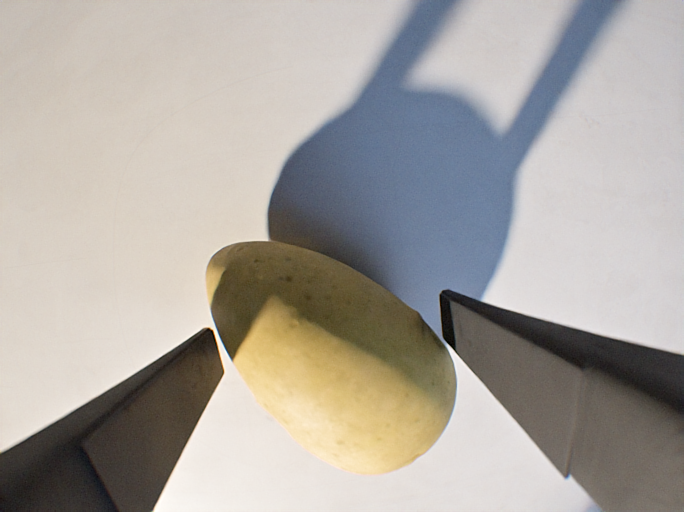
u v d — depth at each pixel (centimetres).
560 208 14.9
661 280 15.1
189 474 15.2
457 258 14.9
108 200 14.7
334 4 14.4
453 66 14.6
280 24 14.5
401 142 14.7
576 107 14.7
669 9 14.4
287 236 14.8
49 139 14.5
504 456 15.3
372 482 15.3
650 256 15.0
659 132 14.8
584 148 14.8
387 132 14.7
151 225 14.8
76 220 14.7
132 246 14.8
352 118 14.7
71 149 14.6
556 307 15.1
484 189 14.8
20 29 14.2
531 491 15.5
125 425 5.2
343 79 14.6
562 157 14.8
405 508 15.4
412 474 15.3
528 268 15.0
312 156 14.7
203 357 9.7
